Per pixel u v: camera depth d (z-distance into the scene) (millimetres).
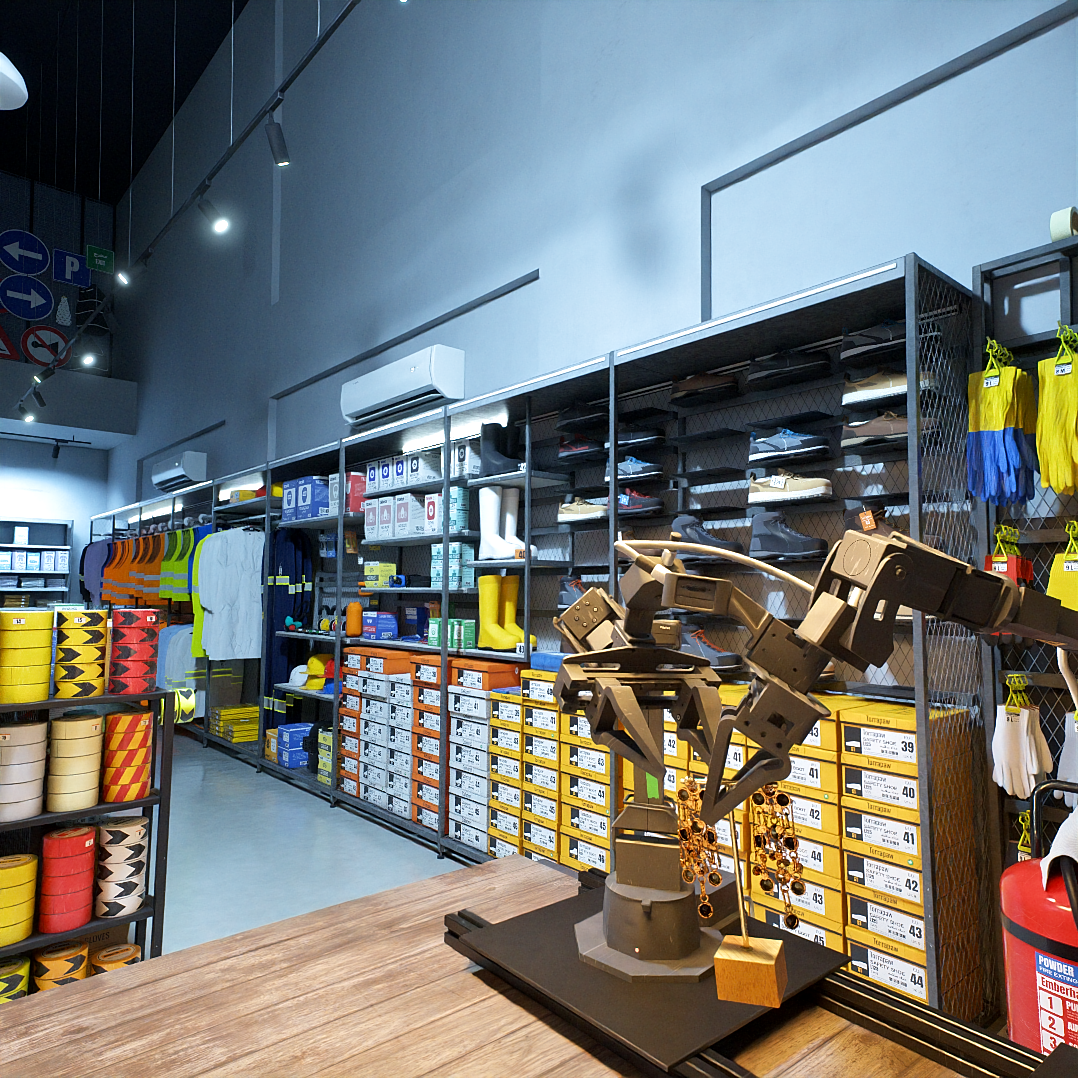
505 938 1083
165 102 9263
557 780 3189
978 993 2260
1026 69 2460
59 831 2156
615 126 3723
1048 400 2040
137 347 10489
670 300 3406
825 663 522
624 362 2955
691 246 3332
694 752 2667
